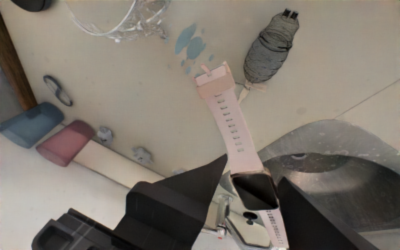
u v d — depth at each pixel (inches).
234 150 4.43
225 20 6.50
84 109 13.70
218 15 6.45
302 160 17.34
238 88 8.37
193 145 12.75
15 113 14.76
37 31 9.53
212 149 12.41
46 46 10.13
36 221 12.04
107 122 14.03
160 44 7.96
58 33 9.21
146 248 2.07
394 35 5.28
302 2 5.45
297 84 7.37
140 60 8.91
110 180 16.04
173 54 8.13
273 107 8.52
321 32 5.85
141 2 5.13
